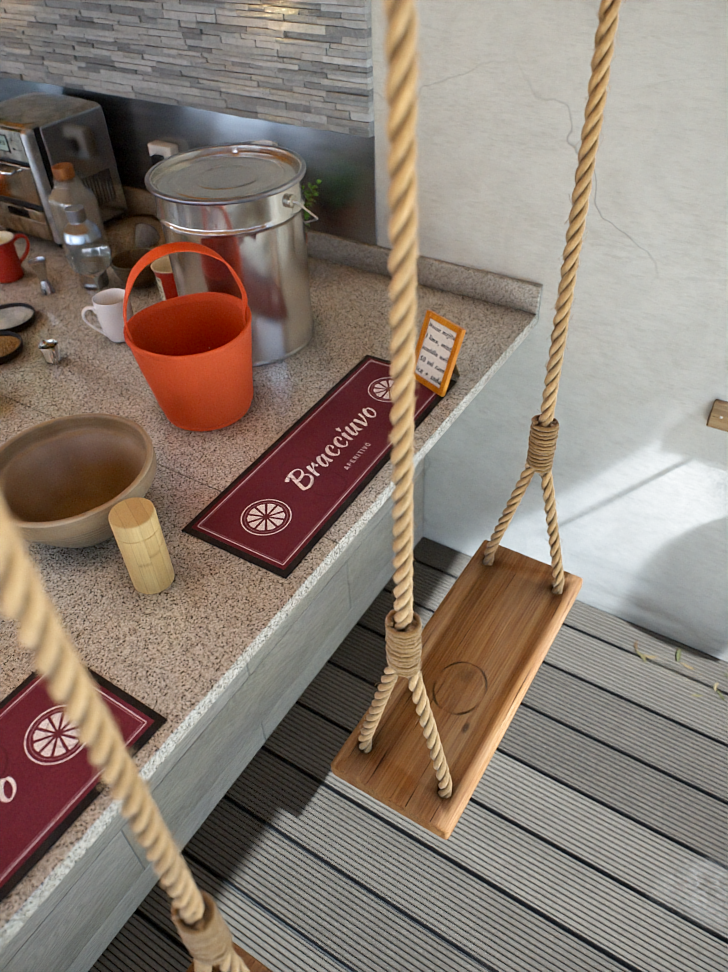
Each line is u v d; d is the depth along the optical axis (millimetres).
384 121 1718
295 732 2023
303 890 1728
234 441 1468
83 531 1157
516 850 1775
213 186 1486
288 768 1949
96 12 1945
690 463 1820
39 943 1427
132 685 1067
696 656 2153
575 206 1055
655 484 1912
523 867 1746
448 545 2501
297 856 1783
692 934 1631
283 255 1532
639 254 1586
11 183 2066
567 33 1410
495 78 1530
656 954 1606
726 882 1705
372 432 1467
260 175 1521
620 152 1486
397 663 1045
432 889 1720
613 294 1670
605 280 1661
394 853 1781
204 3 1755
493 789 1888
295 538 1263
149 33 1887
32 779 963
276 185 1478
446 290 1879
